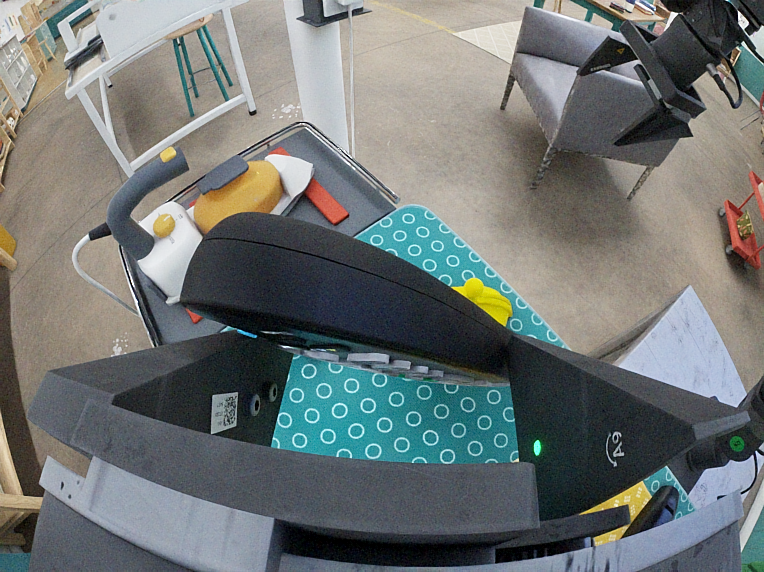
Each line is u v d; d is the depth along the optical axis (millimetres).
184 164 291
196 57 2341
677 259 1453
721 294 1360
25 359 1177
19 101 2417
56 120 2214
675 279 1399
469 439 307
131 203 272
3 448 725
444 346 86
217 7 1173
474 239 1472
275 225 66
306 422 314
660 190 1671
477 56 2208
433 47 2247
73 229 1539
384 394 326
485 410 318
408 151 1700
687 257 1461
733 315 1301
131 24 946
